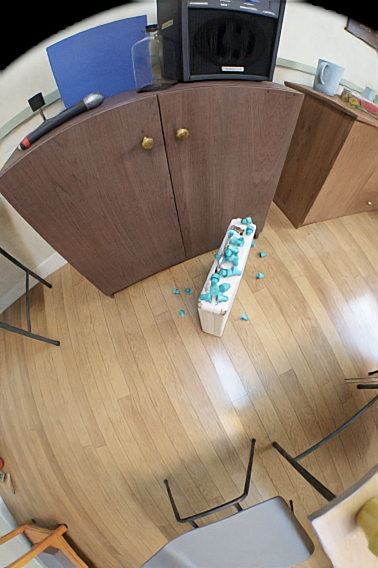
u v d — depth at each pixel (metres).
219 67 0.242
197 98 0.285
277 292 1.052
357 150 0.558
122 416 0.872
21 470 0.703
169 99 0.265
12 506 0.565
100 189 0.430
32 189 0.290
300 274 1.086
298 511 0.754
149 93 0.248
